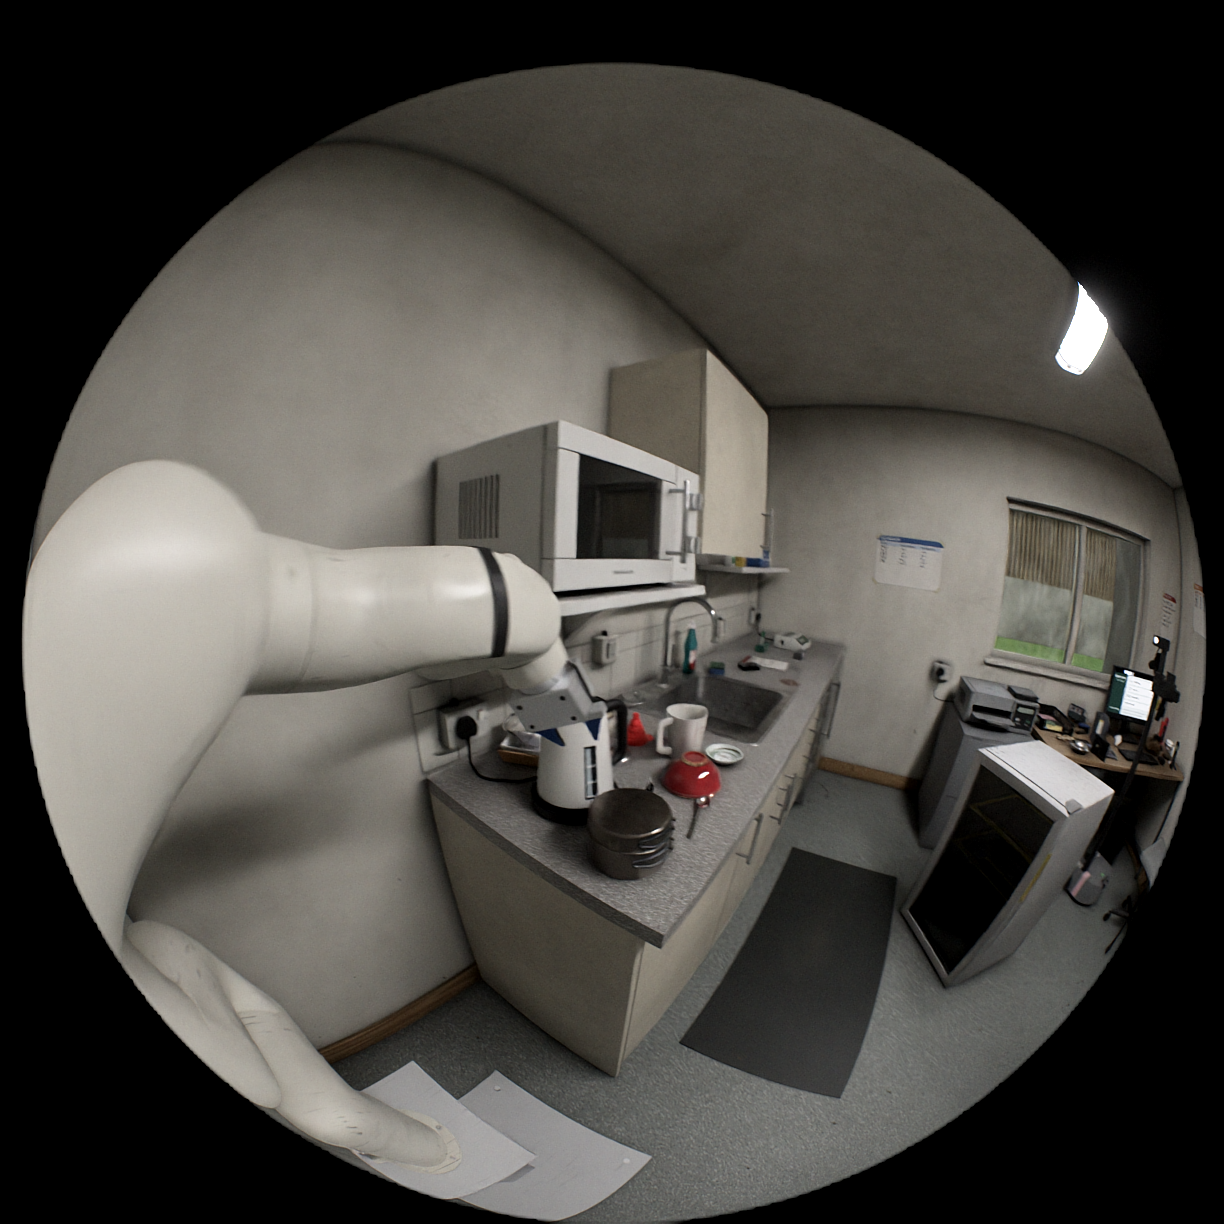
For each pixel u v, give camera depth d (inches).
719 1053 30.27
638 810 23.91
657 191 23.96
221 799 18.01
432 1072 24.72
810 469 88.13
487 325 28.16
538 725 17.56
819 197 19.60
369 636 7.33
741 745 40.92
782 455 91.57
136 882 10.10
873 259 27.24
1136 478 29.39
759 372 70.51
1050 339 21.08
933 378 52.04
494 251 25.41
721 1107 22.42
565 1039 31.01
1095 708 49.21
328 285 16.22
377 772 28.87
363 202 13.71
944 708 77.17
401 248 18.92
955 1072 14.12
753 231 28.80
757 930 50.17
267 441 17.68
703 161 18.13
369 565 7.60
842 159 11.94
